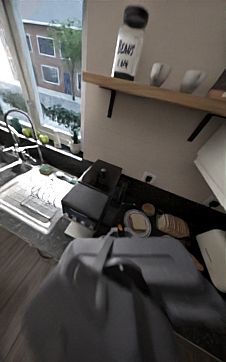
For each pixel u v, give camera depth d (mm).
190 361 835
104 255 142
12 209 627
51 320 68
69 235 573
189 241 683
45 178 870
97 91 533
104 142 693
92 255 158
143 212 789
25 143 1008
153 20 349
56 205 703
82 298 66
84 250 167
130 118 549
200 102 290
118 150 689
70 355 60
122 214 742
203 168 470
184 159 569
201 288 106
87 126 670
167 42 364
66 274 72
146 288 121
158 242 163
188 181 635
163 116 492
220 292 514
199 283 106
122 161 729
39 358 69
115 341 57
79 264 83
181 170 611
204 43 338
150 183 750
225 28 311
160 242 162
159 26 351
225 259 495
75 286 69
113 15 373
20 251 1146
